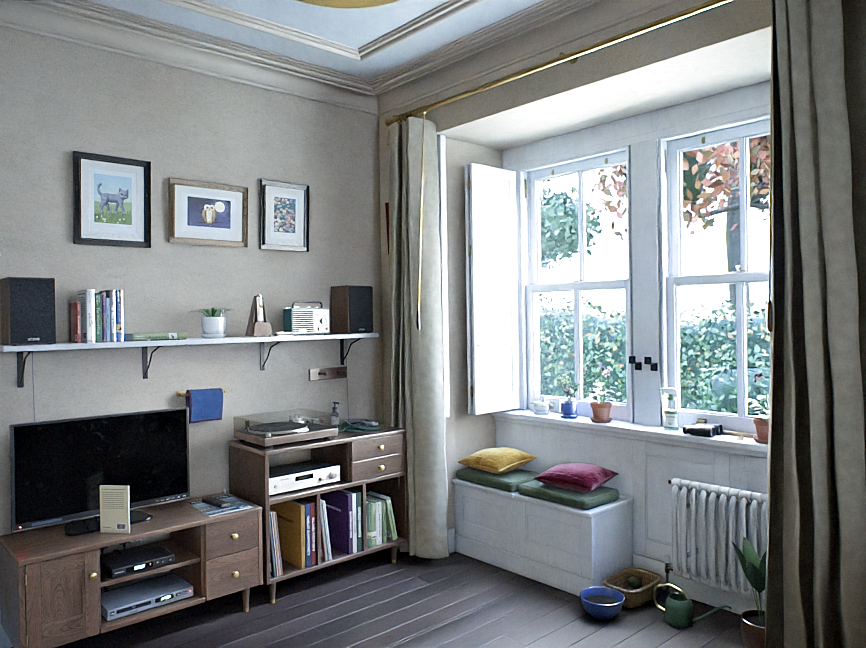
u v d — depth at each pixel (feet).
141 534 9.195
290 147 12.519
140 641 9.526
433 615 10.213
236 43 10.986
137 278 10.658
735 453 10.100
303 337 11.776
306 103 12.756
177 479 10.313
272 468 11.508
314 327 12.173
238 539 10.169
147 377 10.735
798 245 7.578
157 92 10.888
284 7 9.770
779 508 7.910
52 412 9.839
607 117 11.777
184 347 11.155
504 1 9.687
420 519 12.257
